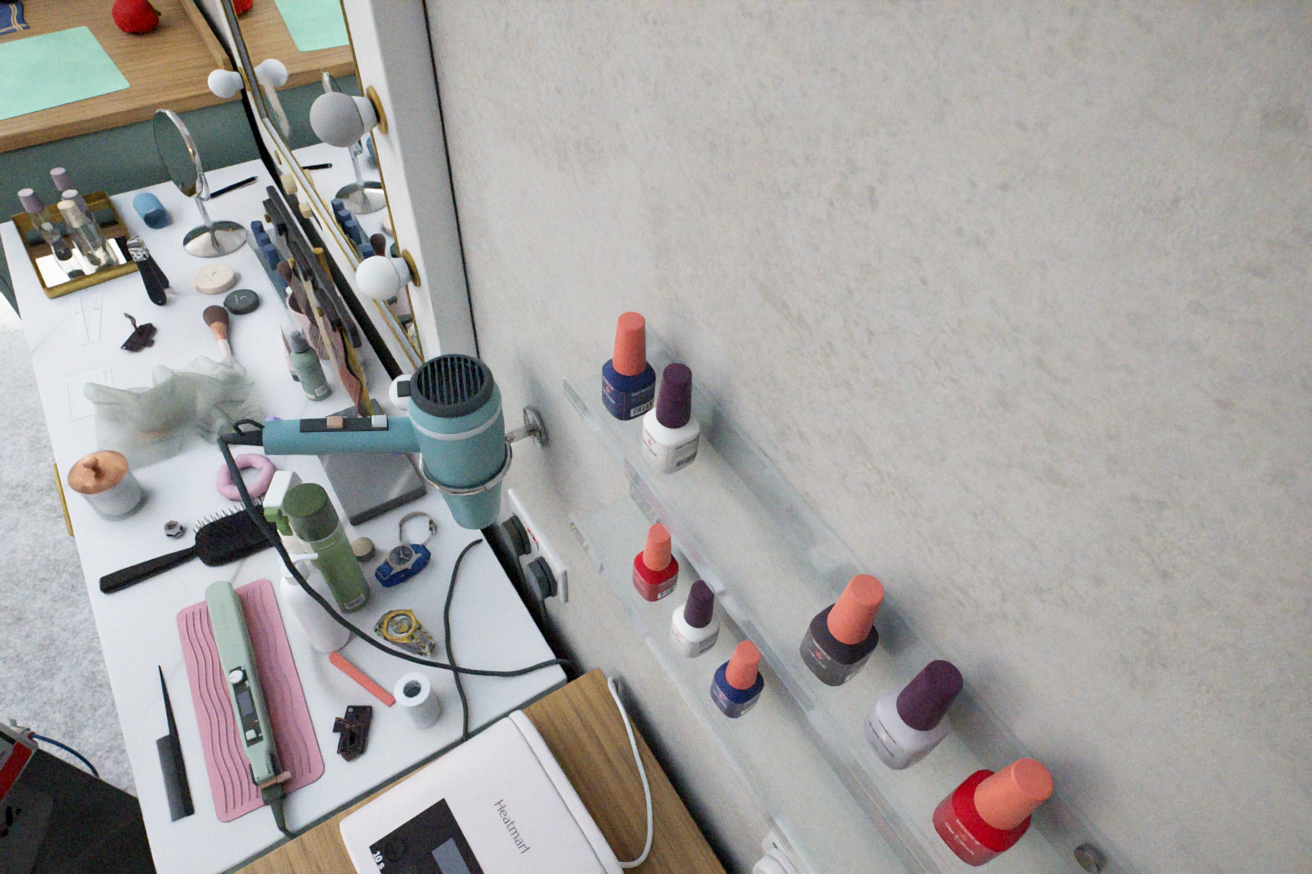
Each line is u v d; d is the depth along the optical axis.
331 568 1.042
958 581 0.364
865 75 0.296
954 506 0.347
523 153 0.598
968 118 0.266
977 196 0.275
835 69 0.307
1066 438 0.283
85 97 1.663
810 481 0.437
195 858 0.936
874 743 0.391
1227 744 0.276
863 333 0.353
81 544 1.181
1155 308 0.238
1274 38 0.188
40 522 2.063
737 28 0.345
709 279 0.444
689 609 0.556
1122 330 0.249
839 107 0.313
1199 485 0.248
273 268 1.527
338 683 1.074
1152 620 0.282
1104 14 0.218
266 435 0.724
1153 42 0.210
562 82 0.501
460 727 1.047
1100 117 0.230
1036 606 0.328
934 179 0.288
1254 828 0.280
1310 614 0.234
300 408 1.364
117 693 1.049
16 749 0.987
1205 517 0.250
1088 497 0.285
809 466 0.432
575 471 0.803
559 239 0.604
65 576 1.974
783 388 0.424
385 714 1.052
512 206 0.661
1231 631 0.258
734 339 0.447
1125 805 0.329
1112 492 0.276
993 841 0.344
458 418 0.720
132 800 1.179
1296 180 0.196
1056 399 0.280
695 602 0.545
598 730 0.915
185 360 1.417
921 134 0.285
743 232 0.400
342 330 0.930
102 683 1.816
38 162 1.635
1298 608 0.237
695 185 0.420
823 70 0.312
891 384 0.350
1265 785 0.270
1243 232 0.210
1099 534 0.287
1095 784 0.340
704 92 0.382
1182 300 0.230
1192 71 0.205
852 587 0.371
